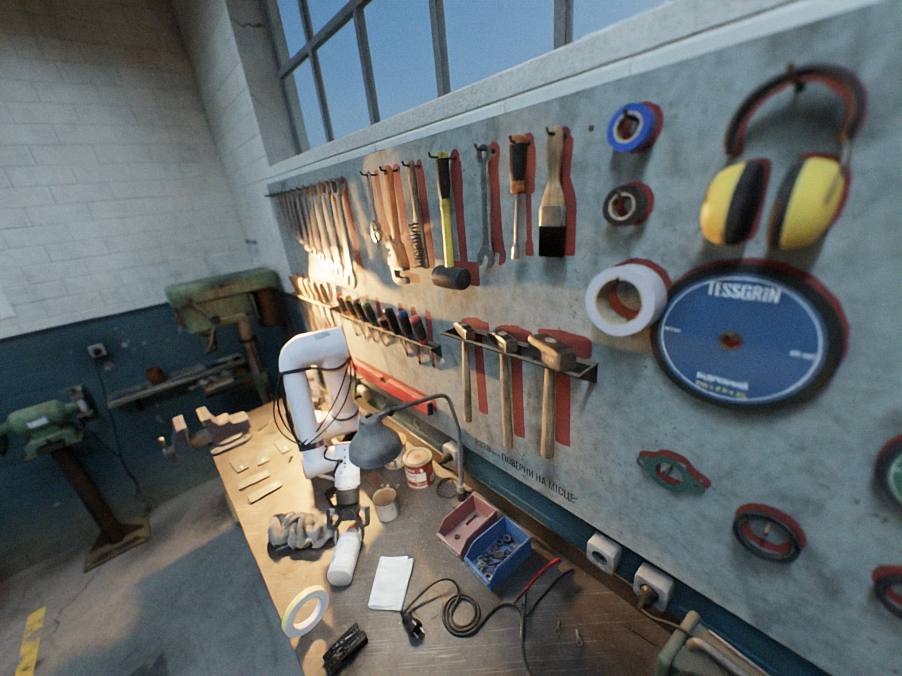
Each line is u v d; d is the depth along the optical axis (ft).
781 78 1.308
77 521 7.976
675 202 1.820
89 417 7.060
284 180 5.492
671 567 2.559
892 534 1.619
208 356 8.901
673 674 2.263
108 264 7.358
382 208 3.776
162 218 7.741
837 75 1.208
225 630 6.062
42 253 6.746
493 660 2.830
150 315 7.983
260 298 7.557
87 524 8.104
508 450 3.530
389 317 4.055
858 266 1.431
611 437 2.577
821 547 1.839
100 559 7.580
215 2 5.506
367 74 4.203
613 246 2.123
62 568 7.531
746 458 1.964
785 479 1.859
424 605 3.263
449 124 2.883
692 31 1.647
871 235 1.380
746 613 2.255
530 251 2.569
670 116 1.720
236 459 5.462
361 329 5.059
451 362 3.763
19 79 6.132
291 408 4.058
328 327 6.170
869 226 1.377
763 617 2.183
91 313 7.361
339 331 4.200
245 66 5.590
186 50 7.353
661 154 1.797
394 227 3.481
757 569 2.115
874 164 1.320
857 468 1.634
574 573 3.384
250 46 5.573
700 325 1.862
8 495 7.182
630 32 1.818
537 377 2.922
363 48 4.109
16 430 6.458
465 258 3.090
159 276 7.934
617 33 1.860
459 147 2.742
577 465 2.912
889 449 1.514
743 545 2.030
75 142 6.697
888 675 1.805
